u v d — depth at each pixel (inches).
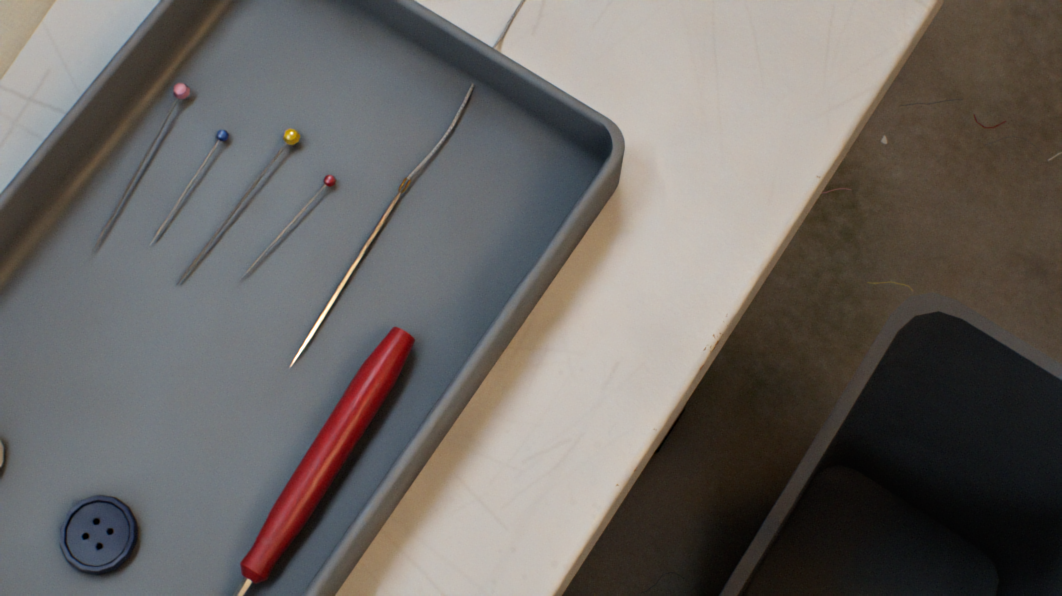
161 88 14.76
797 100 14.93
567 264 14.38
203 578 13.32
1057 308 51.66
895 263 52.10
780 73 15.02
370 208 14.41
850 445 47.66
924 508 48.84
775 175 14.68
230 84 14.80
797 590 48.51
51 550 13.38
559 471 13.76
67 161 14.18
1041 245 52.36
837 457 48.71
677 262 14.39
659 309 14.25
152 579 13.31
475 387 13.67
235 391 13.84
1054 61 54.57
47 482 13.57
